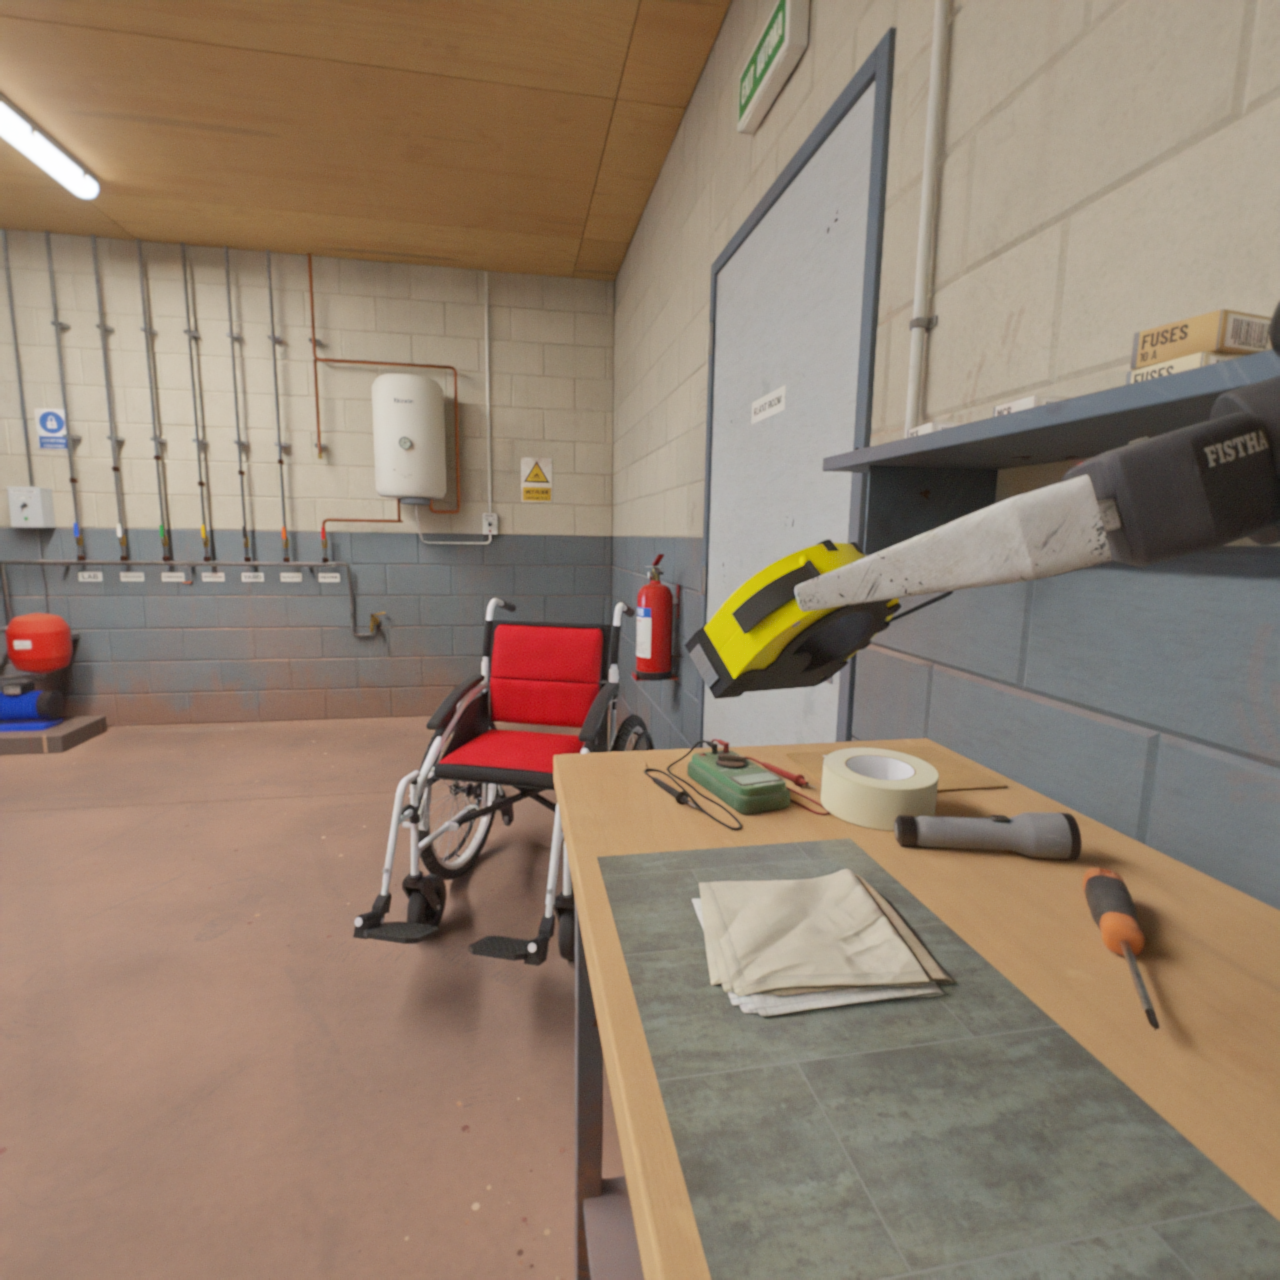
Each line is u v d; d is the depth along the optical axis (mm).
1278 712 613
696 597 2517
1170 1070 417
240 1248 1145
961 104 1026
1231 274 648
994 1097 394
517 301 4213
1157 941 553
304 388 4066
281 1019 1684
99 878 2347
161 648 4131
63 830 2715
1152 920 583
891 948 513
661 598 2689
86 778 3281
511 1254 1142
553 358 4303
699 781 878
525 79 2410
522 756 1972
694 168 2473
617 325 4231
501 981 1839
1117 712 776
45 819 2814
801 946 516
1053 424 583
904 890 625
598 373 4367
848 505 1390
